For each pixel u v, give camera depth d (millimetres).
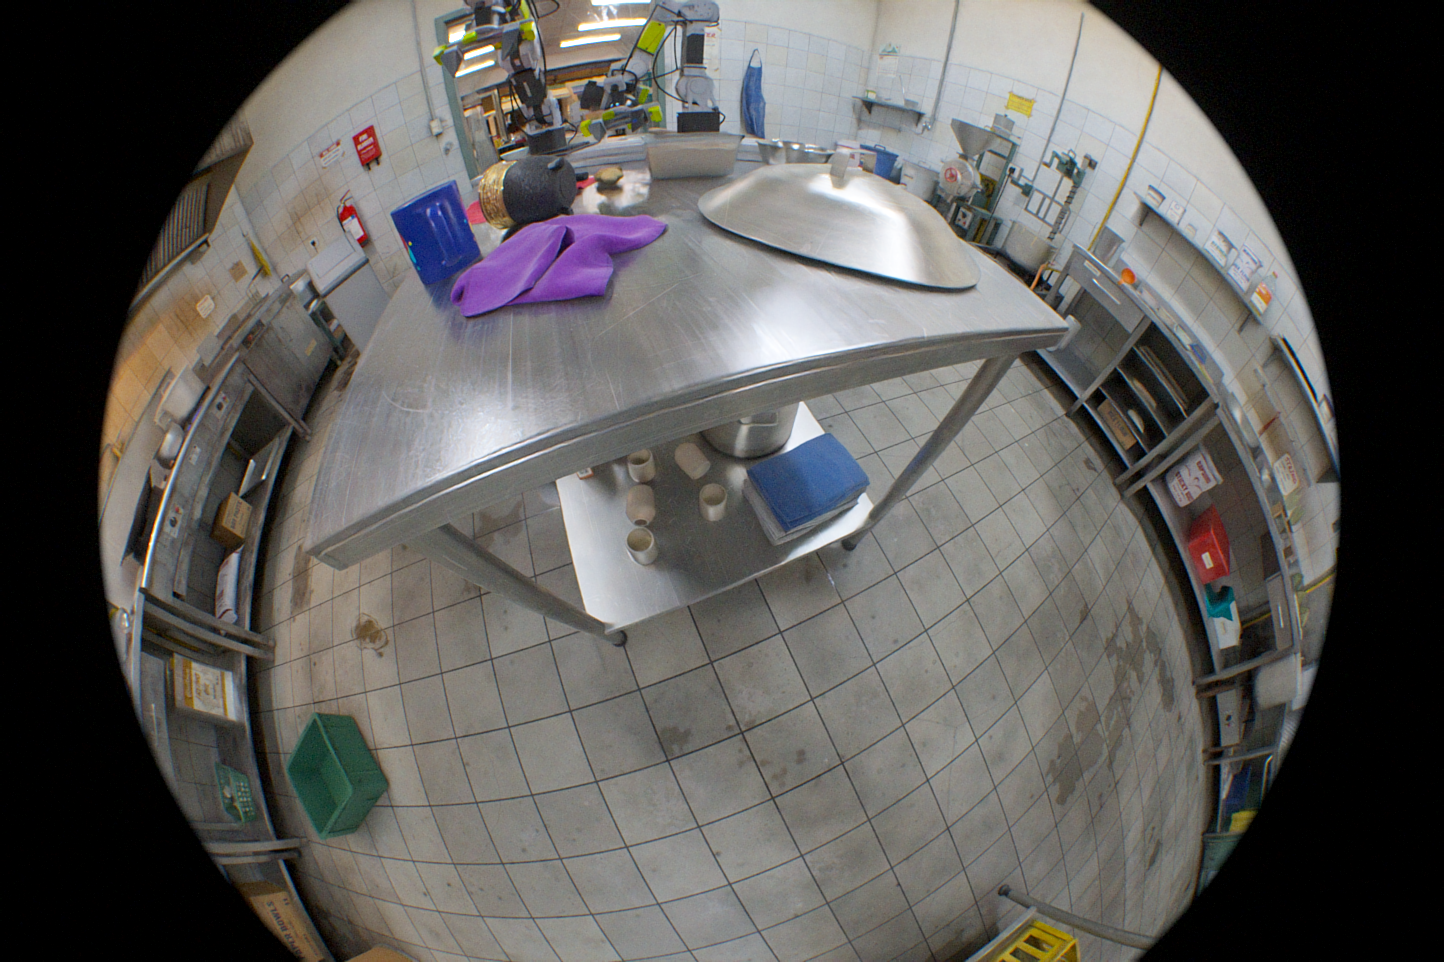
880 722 771
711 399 190
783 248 256
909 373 244
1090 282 914
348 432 164
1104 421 1193
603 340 195
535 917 441
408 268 1806
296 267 1050
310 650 709
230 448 730
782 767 723
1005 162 1130
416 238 212
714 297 220
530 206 281
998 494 1118
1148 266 705
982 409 1336
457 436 160
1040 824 527
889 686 817
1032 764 647
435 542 228
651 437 197
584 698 791
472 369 186
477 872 487
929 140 1582
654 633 883
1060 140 715
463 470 152
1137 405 1122
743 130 1966
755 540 802
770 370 188
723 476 880
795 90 1661
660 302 216
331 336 1389
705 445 924
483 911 410
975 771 672
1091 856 365
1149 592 886
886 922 452
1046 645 837
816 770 717
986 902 415
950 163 1297
